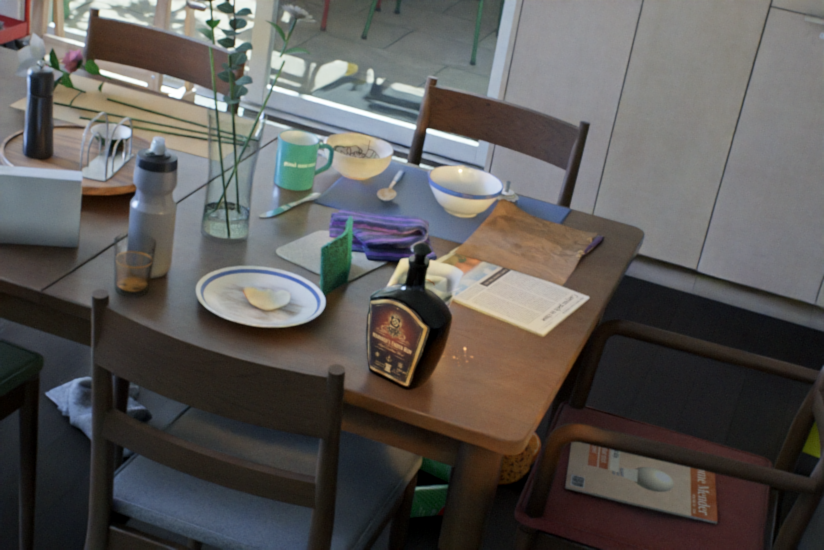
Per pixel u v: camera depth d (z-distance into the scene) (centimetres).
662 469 259.8
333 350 222.3
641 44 416.0
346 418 221.6
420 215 275.9
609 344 406.2
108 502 224.8
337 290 241.3
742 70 409.1
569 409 276.3
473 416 211.1
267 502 232.2
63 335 234.2
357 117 524.5
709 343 266.0
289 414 199.7
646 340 268.6
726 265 432.3
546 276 259.5
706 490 255.8
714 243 431.0
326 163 281.2
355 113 524.2
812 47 400.5
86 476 309.8
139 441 213.6
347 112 525.1
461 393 216.7
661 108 421.0
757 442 369.5
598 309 251.0
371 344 215.5
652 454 230.0
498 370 225.1
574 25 420.5
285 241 255.6
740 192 422.5
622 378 389.0
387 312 211.9
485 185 284.0
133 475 233.6
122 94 309.2
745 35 405.3
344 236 239.4
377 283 246.2
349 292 241.4
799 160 413.3
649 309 431.5
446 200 274.8
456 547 221.6
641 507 250.4
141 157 226.1
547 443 234.9
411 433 218.6
